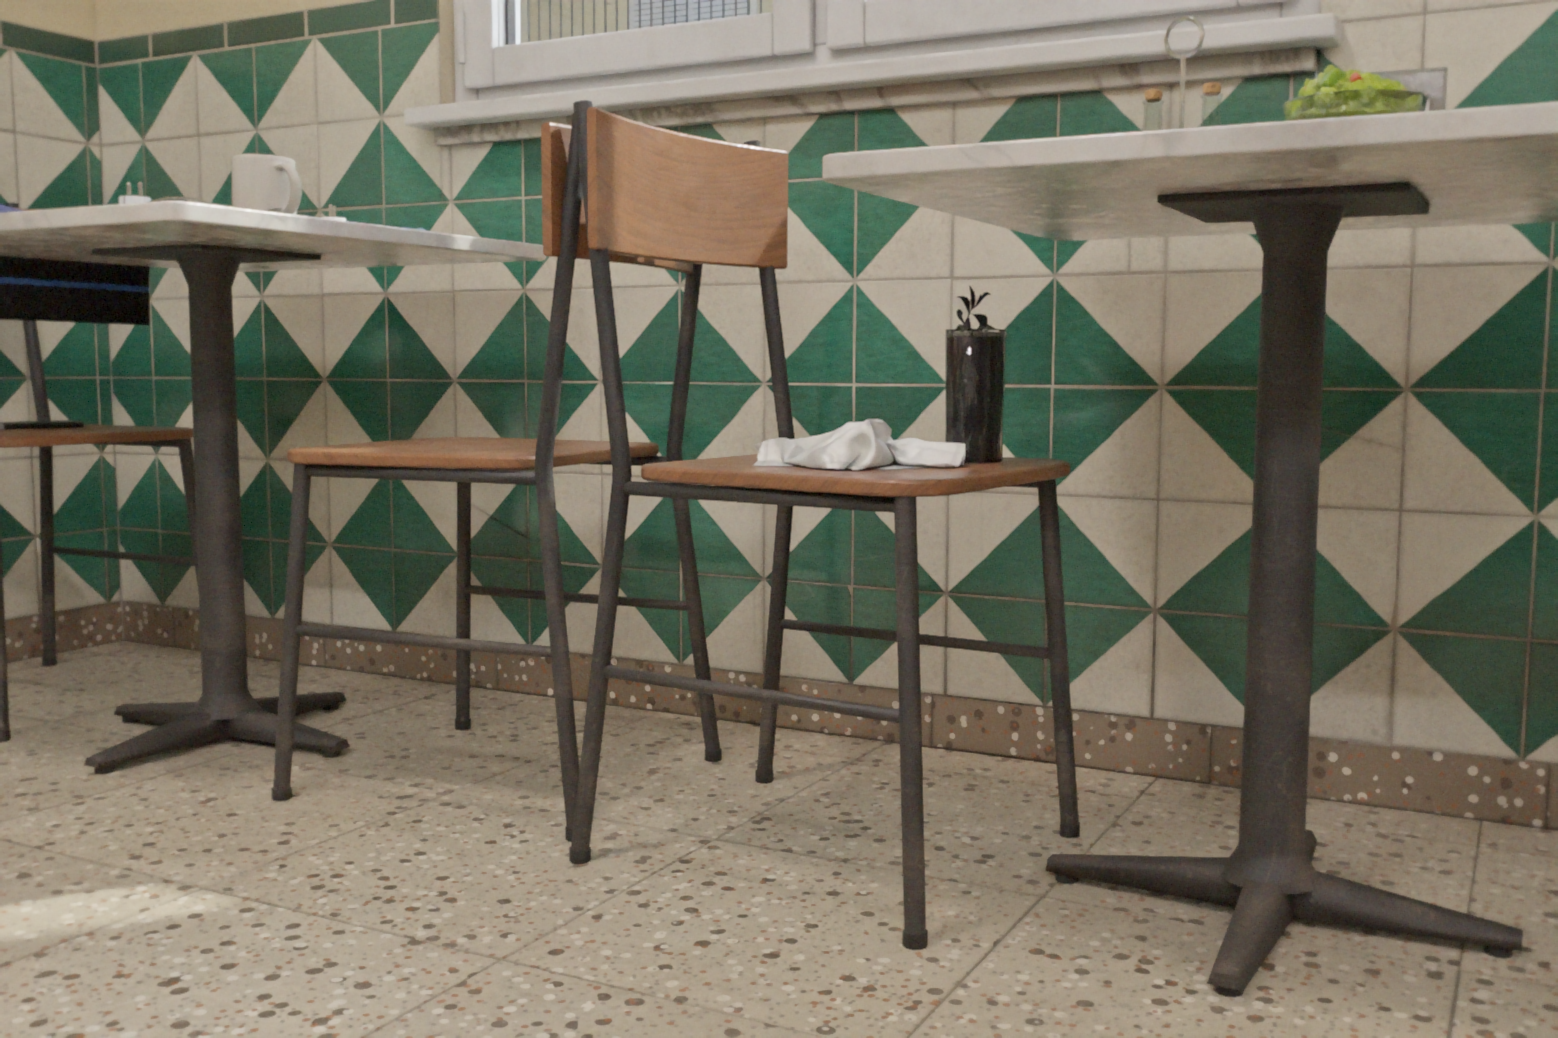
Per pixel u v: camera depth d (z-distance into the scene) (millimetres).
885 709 1419
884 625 2165
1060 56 1905
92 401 2866
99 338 2873
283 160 1944
